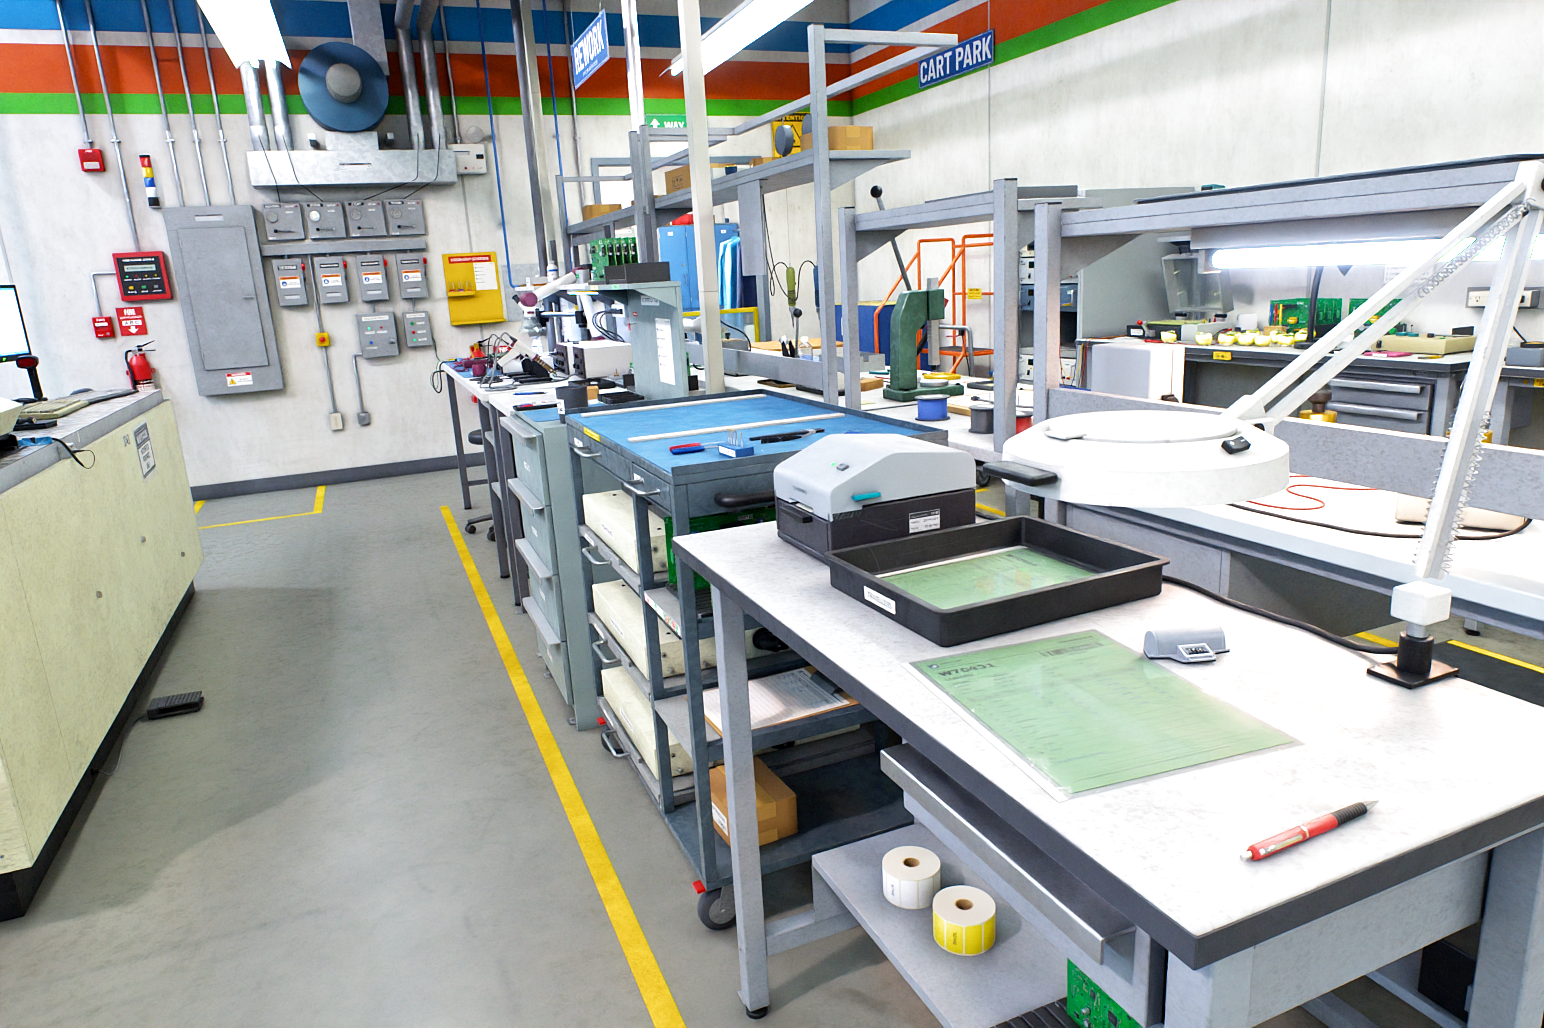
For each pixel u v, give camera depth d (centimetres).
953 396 298.1
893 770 99.4
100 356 625.8
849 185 804.2
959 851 96.0
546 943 197.4
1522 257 85.5
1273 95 438.9
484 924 204.4
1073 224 175.3
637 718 237.4
